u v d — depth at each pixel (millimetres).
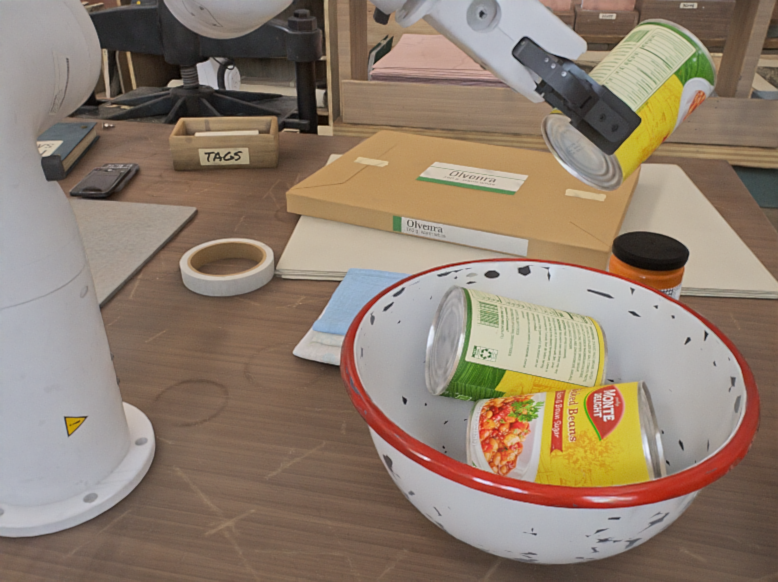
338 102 3311
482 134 1174
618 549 358
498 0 410
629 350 489
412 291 484
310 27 1383
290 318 656
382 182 875
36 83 357
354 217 818
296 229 812
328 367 588
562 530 335
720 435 391
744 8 1081
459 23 417
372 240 787
